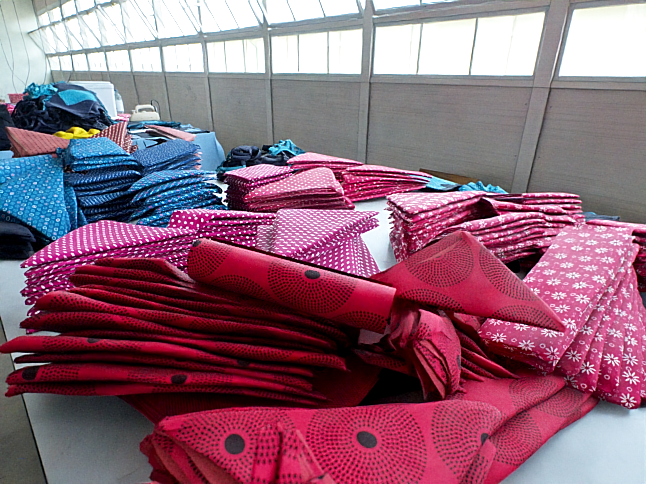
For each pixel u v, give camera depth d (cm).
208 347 48.8
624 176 181.9
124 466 46.6
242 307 52.4
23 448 149.5
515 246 87.6
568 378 56.0
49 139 125.5
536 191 212.2
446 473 35.7
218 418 38.5
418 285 55.3
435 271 57.0
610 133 181.5
